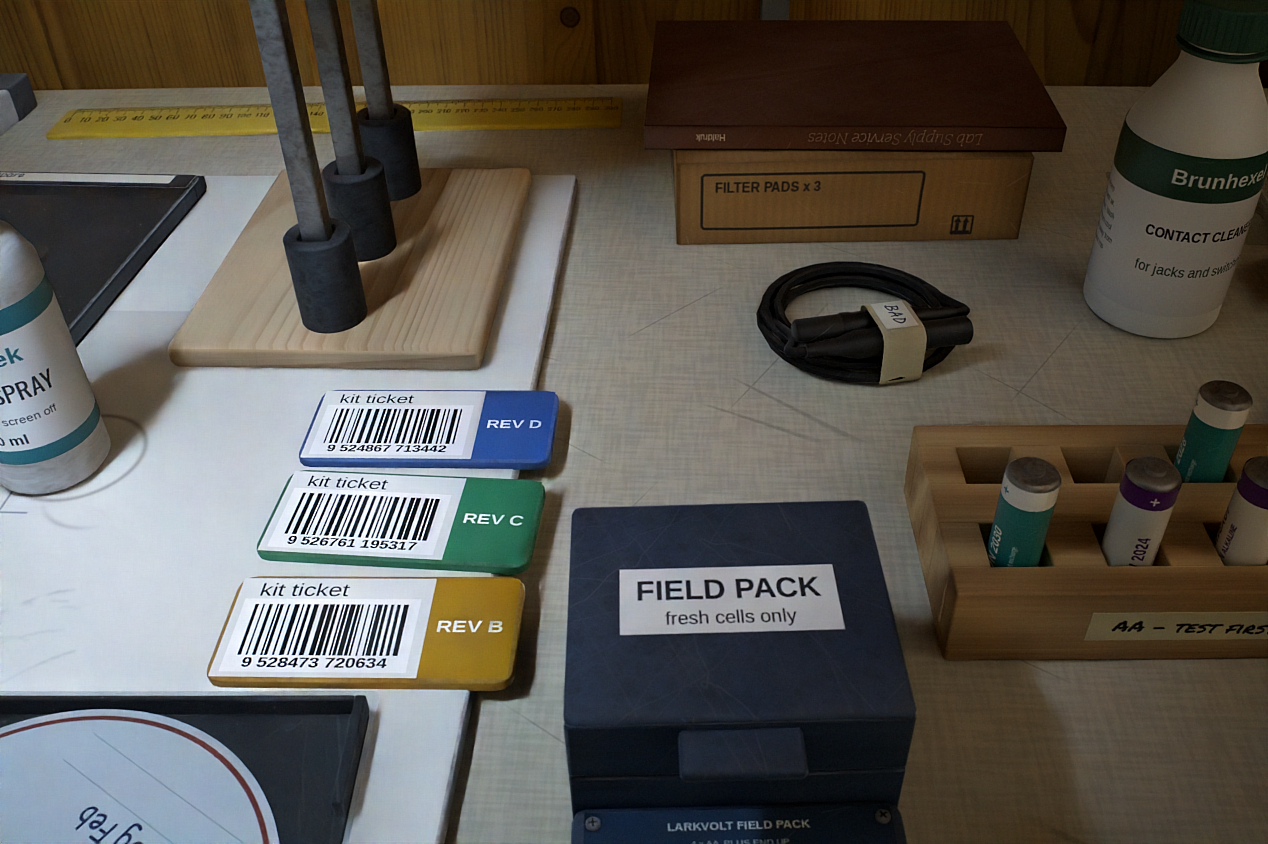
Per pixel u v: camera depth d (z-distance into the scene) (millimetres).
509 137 600
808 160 482
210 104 646
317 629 328
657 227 522
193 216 530
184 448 398
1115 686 316
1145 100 411
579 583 270
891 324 414
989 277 482
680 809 258
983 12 770
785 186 489
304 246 413
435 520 362
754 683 246
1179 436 355
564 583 353
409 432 397
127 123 623
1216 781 292
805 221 499
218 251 504
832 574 269
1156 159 404
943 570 323
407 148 505
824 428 407
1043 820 285
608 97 629
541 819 290
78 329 449
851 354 414
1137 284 431
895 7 772
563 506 380
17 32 819
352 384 424
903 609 341
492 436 394
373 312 444
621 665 250
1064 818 285
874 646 253
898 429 406
